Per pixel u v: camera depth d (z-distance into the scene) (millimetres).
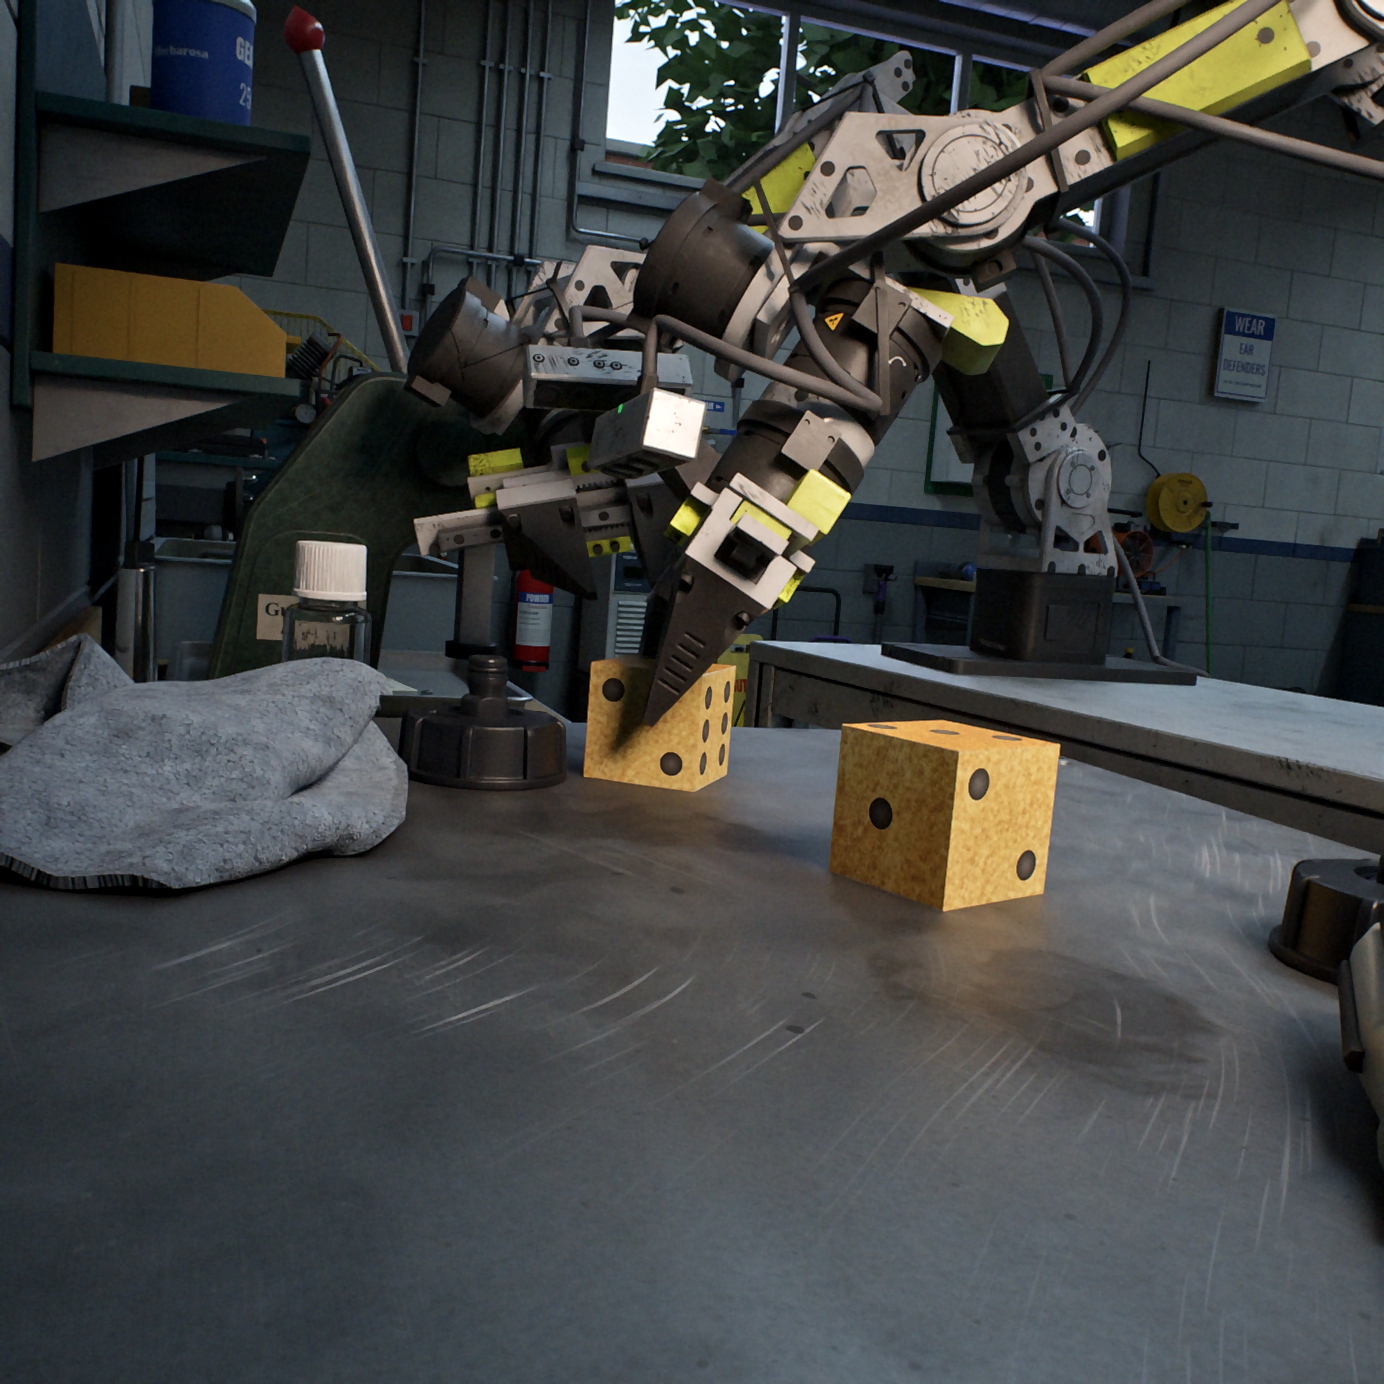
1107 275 5923
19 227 960
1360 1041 278
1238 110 581
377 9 4825
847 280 610
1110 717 775
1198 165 6060
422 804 513
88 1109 243
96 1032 277
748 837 502
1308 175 6267
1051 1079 293
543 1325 189
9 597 1016
